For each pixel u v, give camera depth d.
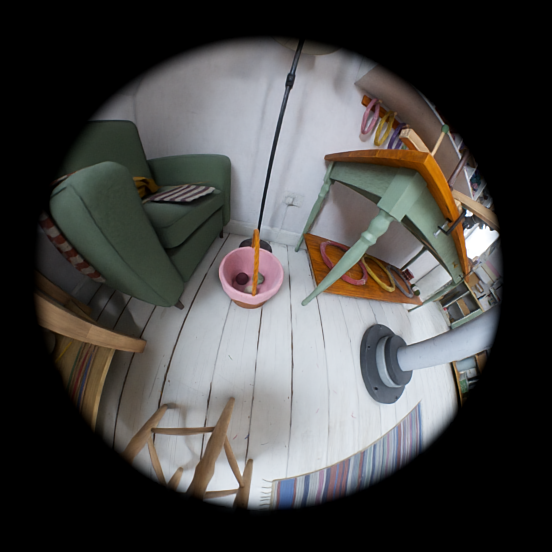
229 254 0.513
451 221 0.107
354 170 0.308
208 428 0.146
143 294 0.235
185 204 0.325
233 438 0.197
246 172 0.599
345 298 0.755
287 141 0.445
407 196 0.142
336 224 0.829
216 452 0.080
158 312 0.430
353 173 0.315
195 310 0.495
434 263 0.901
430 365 0.188
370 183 0.244
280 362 0.432
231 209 0.806
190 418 0.211
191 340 0.407
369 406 0.296
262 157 0.526
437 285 0.876
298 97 0.243
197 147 0.451
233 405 0.262
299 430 0.244
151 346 0.330
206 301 0.538
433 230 0.177
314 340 0.523
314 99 0.238
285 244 1.019
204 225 0.483
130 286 0.201
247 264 0.649
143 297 0.253
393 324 0.679
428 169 0.067
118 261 0.138
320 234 0.922
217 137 0.421
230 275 0.590
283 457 0.159
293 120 0.349
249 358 0.421
